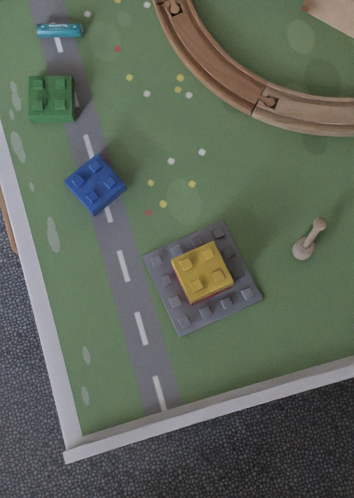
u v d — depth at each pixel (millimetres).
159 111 753
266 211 724
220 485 1092
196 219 724
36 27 779
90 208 712
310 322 696
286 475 1093
